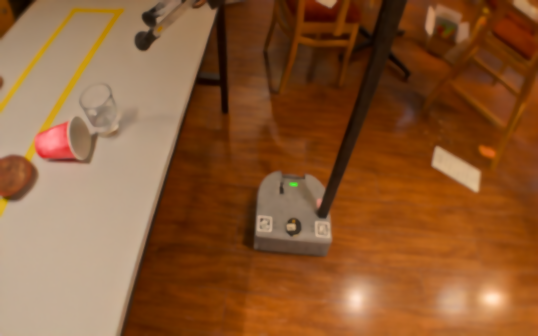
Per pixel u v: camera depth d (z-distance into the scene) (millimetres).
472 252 1406
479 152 1781
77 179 692
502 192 1619
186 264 1314
